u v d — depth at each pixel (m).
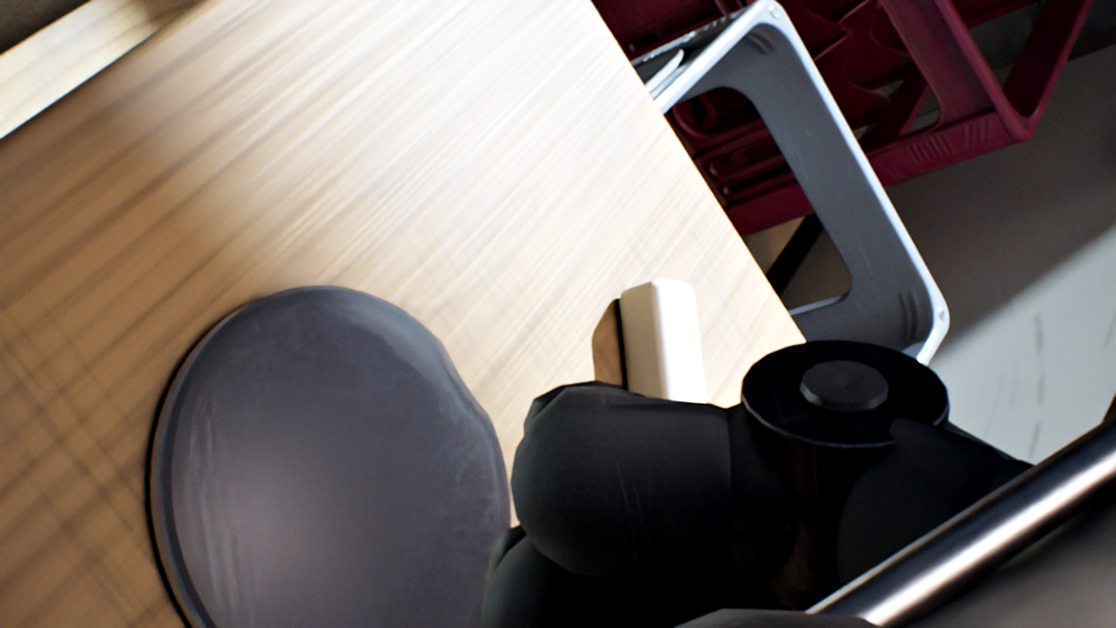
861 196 1.160
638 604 0.095
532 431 0.088
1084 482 0.051
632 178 0.464
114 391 0.321
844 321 1.228
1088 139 1.542
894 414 0.085
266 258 0.358
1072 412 1.139
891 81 1.704
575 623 0.094
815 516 0.085
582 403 0.088
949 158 1.407
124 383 0.324
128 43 1.132
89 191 0.329
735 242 0.494
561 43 0.455
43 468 0.306
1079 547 0.050
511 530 0.103
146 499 0.321
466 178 0.413
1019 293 1.348
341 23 0.393
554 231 0.433
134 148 0.339
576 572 0.089
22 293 0.312
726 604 0.095
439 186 0.404
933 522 0.079
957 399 1.254
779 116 1.158
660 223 0.469
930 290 1.175
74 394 0.315
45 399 0.310
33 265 0.315
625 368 0.440
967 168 1.663
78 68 1.097
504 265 0.415
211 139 0.355
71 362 0.316
